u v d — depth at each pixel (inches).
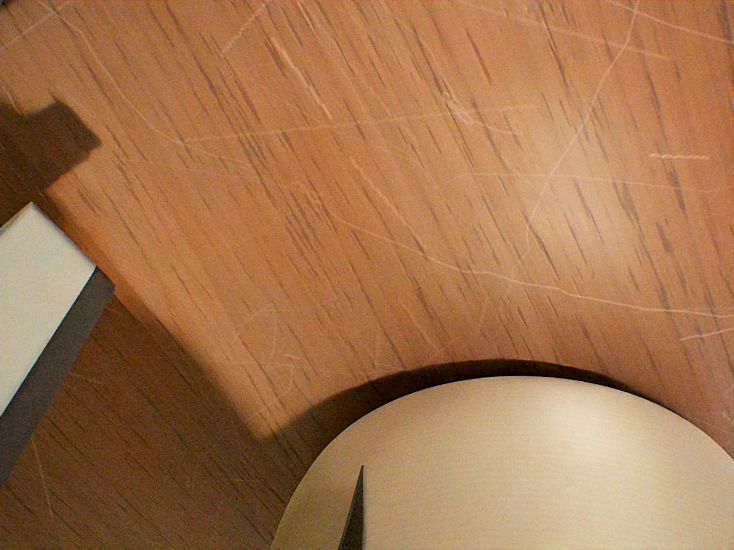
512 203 4.53
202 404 5.69
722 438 5.44
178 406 5.72
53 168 4.66
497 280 4.84
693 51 3.95
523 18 3.92
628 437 4.55
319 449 5.85
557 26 3.93
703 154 4.25
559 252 4.69
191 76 4.25
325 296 5.03
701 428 5.40
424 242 4.73
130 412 5.80
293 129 4.38
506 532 4.10
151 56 4.21
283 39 4.09
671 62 3.99
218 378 5.53
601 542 4.05
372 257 4.83
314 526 4.71
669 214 4.48
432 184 4.50
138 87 4.32
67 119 4.47
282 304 5.10
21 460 6.23
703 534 4.25
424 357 5.25
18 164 4.67
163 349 5.41
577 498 4.22
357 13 3.98
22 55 4.27
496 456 4.43
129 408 5.78
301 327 5.19
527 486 4.28
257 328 5.23
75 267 2.16
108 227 4.87
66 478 6.31
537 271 4.78
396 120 4.30
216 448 5.95
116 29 4.14
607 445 4.47
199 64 4.21
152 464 6.12
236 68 4.21
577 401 4.72
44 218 2.19
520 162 4.38
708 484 4.52
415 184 4.51
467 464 4.43
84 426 5.93
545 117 4.21
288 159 4.49
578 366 5.18
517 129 4.27
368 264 4.86
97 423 5.90
